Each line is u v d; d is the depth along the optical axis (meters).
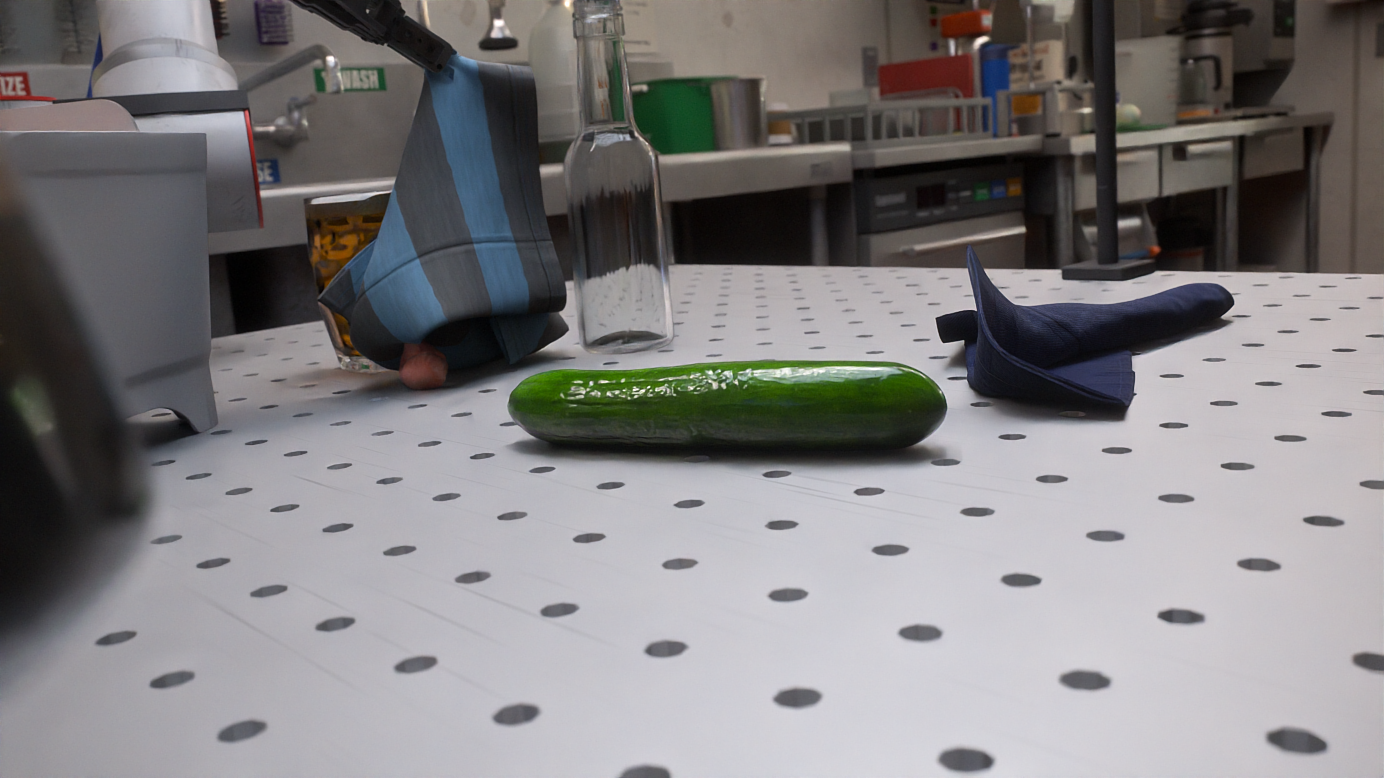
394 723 0.307
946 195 2.755
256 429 0.706
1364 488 0.430
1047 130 2.960
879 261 2.614
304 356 0.999
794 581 0.385
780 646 0.335
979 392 0.643
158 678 0.350
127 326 0.641
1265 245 4.526
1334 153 4.293
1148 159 3.192
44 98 0.940
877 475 0.499
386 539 0.467
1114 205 1.065
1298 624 0.322
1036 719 0.282
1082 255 3.078
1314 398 0.569
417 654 0.351
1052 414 0.580
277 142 2.237
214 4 2.151
